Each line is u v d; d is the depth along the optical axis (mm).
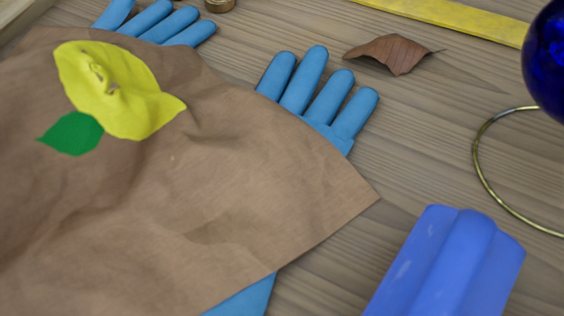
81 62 358
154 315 339
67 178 345
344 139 446
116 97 358
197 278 360
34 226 342
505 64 523
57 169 340
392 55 508
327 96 476
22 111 318
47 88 331
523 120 476
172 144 410
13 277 348
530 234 402
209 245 376
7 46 534
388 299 325
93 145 351
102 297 348
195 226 387
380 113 480
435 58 527
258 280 364
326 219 403
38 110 326
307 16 568
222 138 425
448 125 471
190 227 386
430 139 461
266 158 411
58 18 563
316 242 391
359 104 467
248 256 374
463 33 552
